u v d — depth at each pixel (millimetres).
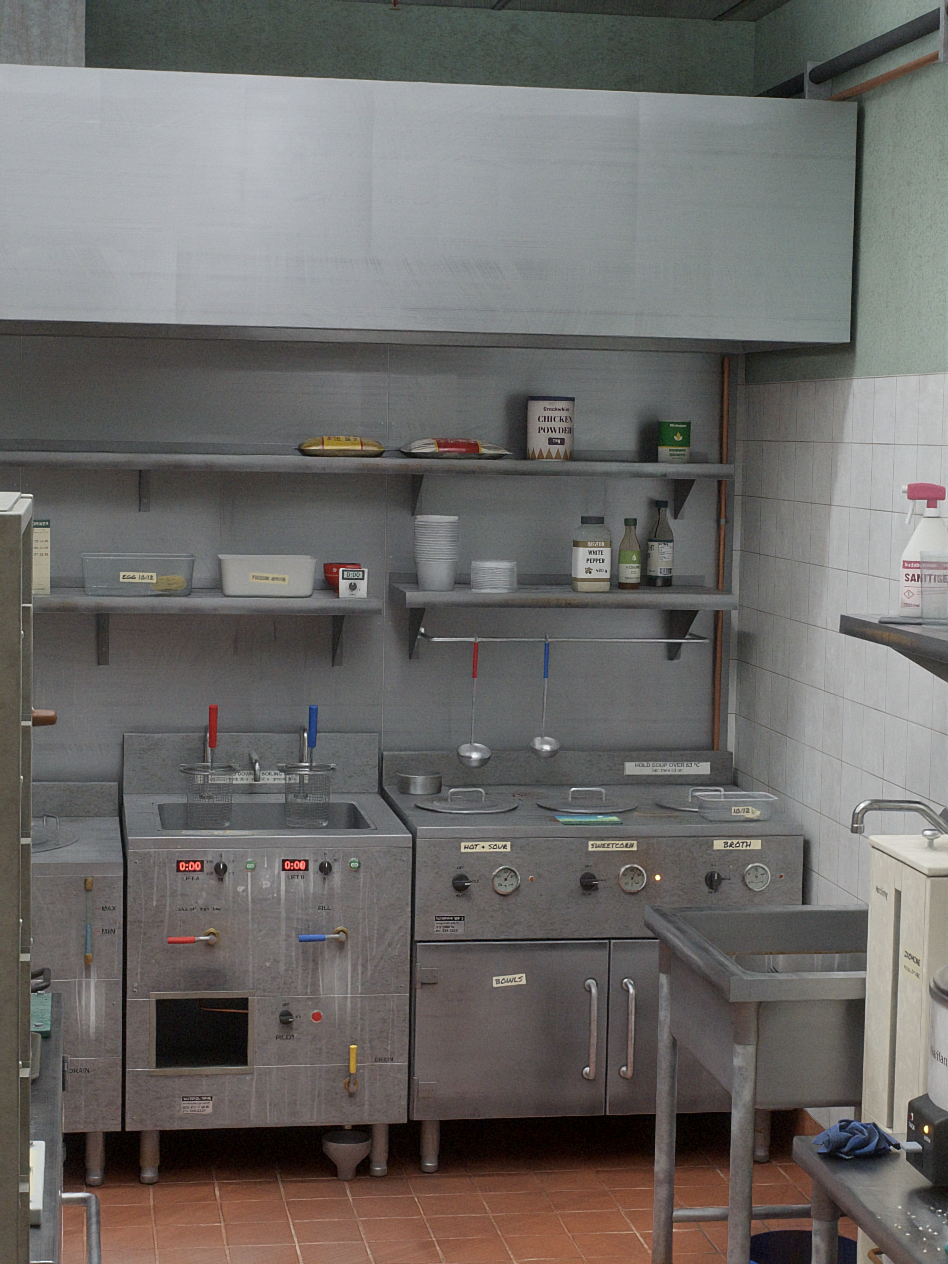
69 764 6442
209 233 5422
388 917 5837
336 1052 5844
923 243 5255
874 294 5577
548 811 6107
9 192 5343
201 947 5768
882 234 5524
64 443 6364
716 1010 4491
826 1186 3767
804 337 5668
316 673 6529
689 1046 4687
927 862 3997
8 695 2056
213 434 6430
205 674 6481
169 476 6420
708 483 6663
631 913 5936
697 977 4630
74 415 6366
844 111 5637
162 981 5760
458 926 5867
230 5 6346
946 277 5114
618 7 6398
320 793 6252
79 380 6360
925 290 5241
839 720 5813
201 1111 5802
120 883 5724
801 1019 4330
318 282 5471
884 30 5519
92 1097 5756
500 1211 5705
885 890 4181
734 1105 4322
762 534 6477
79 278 5383
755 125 5605
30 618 2557
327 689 6538
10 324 6206
